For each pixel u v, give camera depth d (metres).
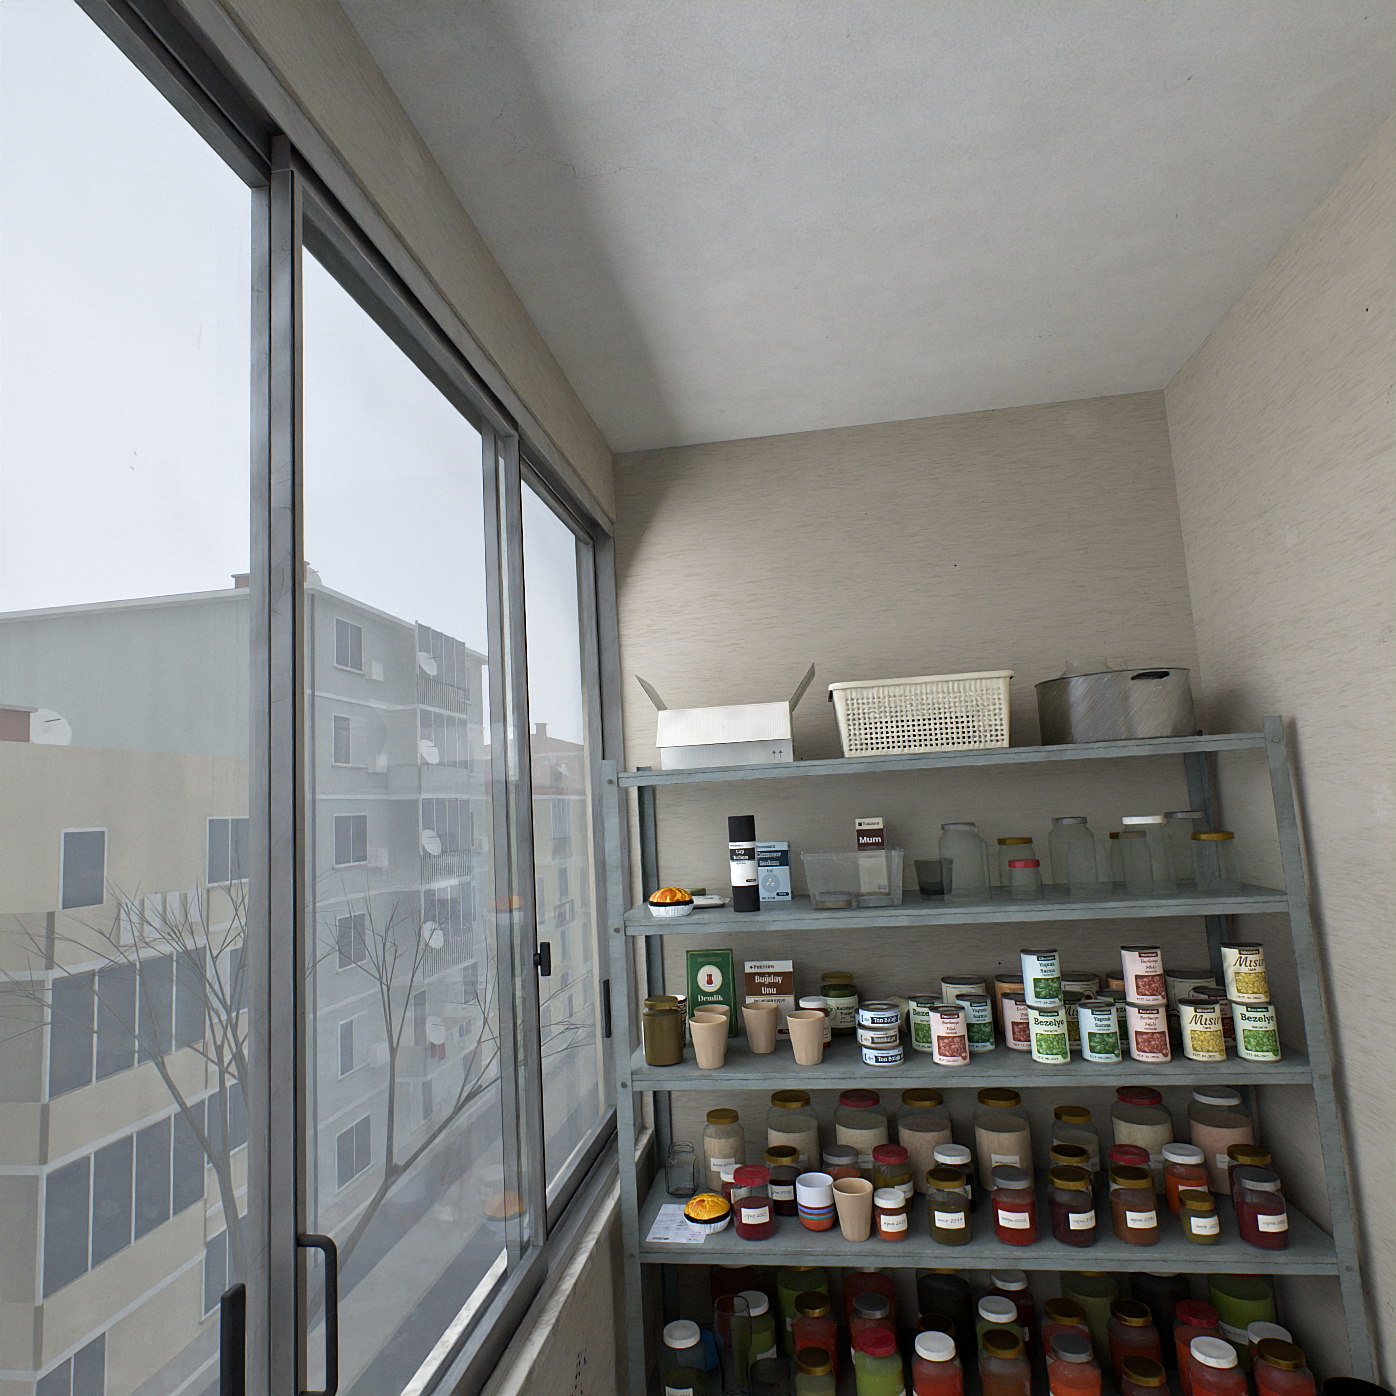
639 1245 1.886
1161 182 1.526
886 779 2.328
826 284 1.771
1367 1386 1.638
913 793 2.314
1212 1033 1.789
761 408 2.310
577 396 2.180
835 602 2.402
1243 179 1.530
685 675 2.442
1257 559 1.915
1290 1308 2.020
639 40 1.185
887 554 2.395
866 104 1.317
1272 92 1.339
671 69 1.235
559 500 2.175
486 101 1.271
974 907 1.857
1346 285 1.542
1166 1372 1.943
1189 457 2.208
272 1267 0.870
